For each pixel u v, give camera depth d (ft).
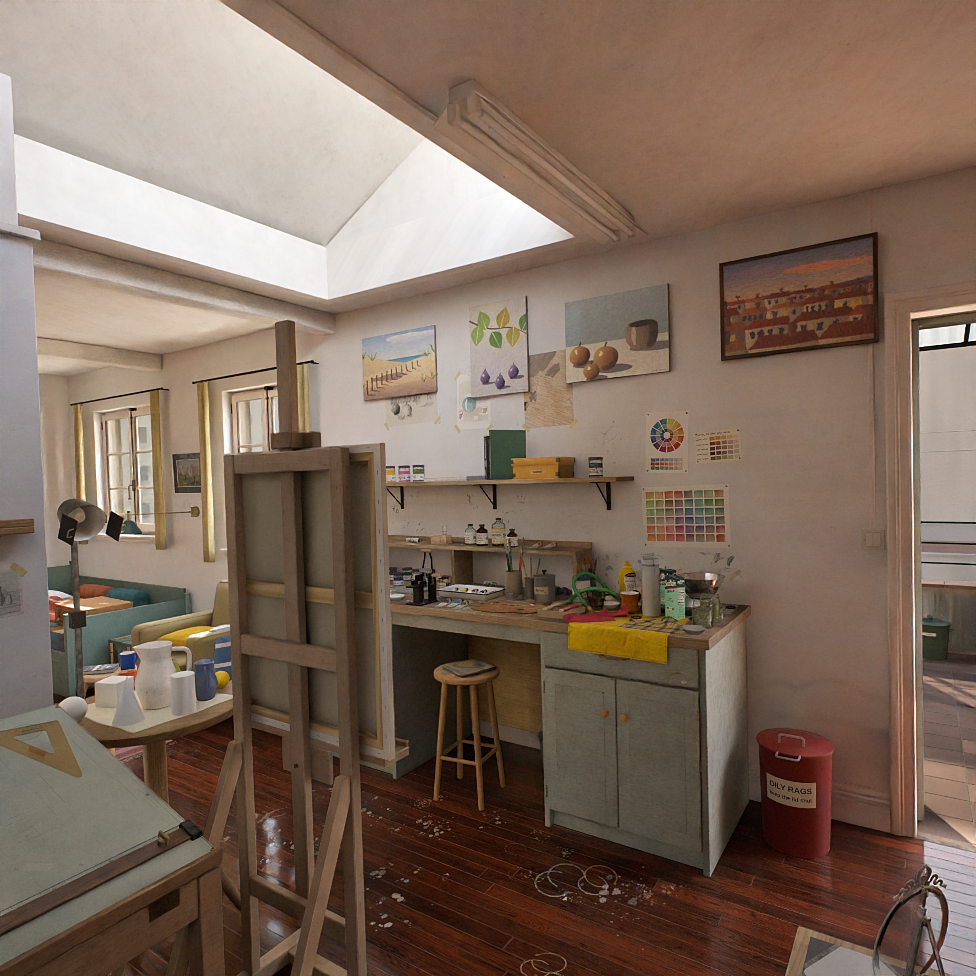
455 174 11.244
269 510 6.274
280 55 9.131
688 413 10.141
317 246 12.825
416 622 10.416
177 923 4.180
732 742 8.925
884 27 5.488
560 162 7.224
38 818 4.383
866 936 6.867
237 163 10.524
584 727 8.722
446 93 6.253
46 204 8.846
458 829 9.182
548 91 6.267
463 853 8.591
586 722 8.703
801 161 7.839
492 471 11.406
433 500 13.039
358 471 5.594
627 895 7.643
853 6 5.227
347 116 10.511
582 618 8.953
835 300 8.890
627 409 10.706
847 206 8.855
